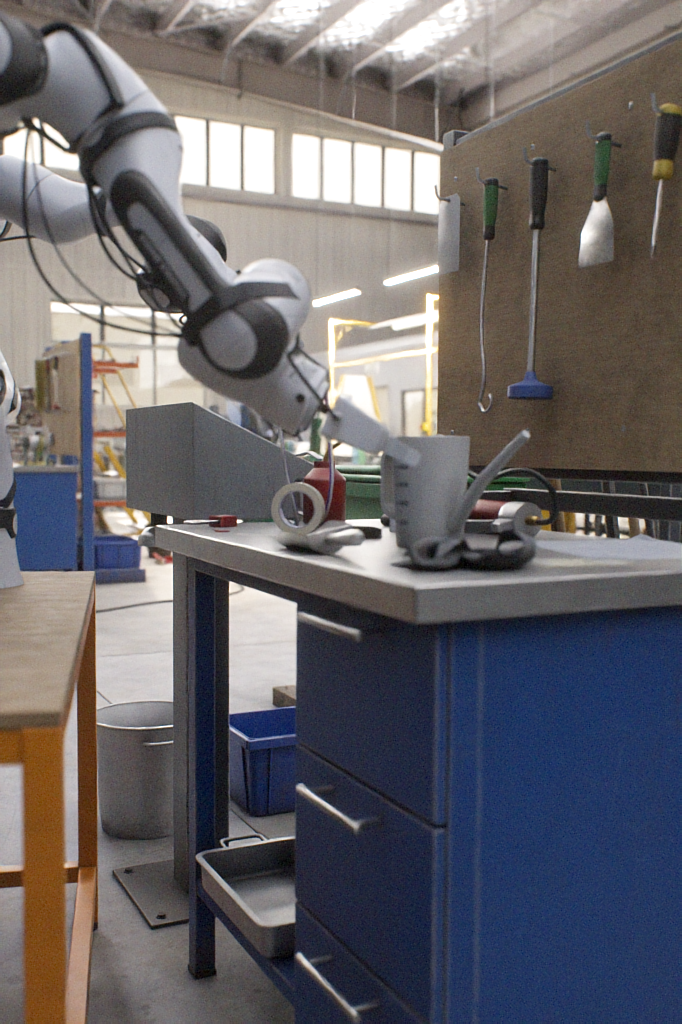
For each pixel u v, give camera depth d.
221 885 1.767
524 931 1.198
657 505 1.840
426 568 1.244
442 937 1.151
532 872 1.198
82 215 1.779
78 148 1.155
